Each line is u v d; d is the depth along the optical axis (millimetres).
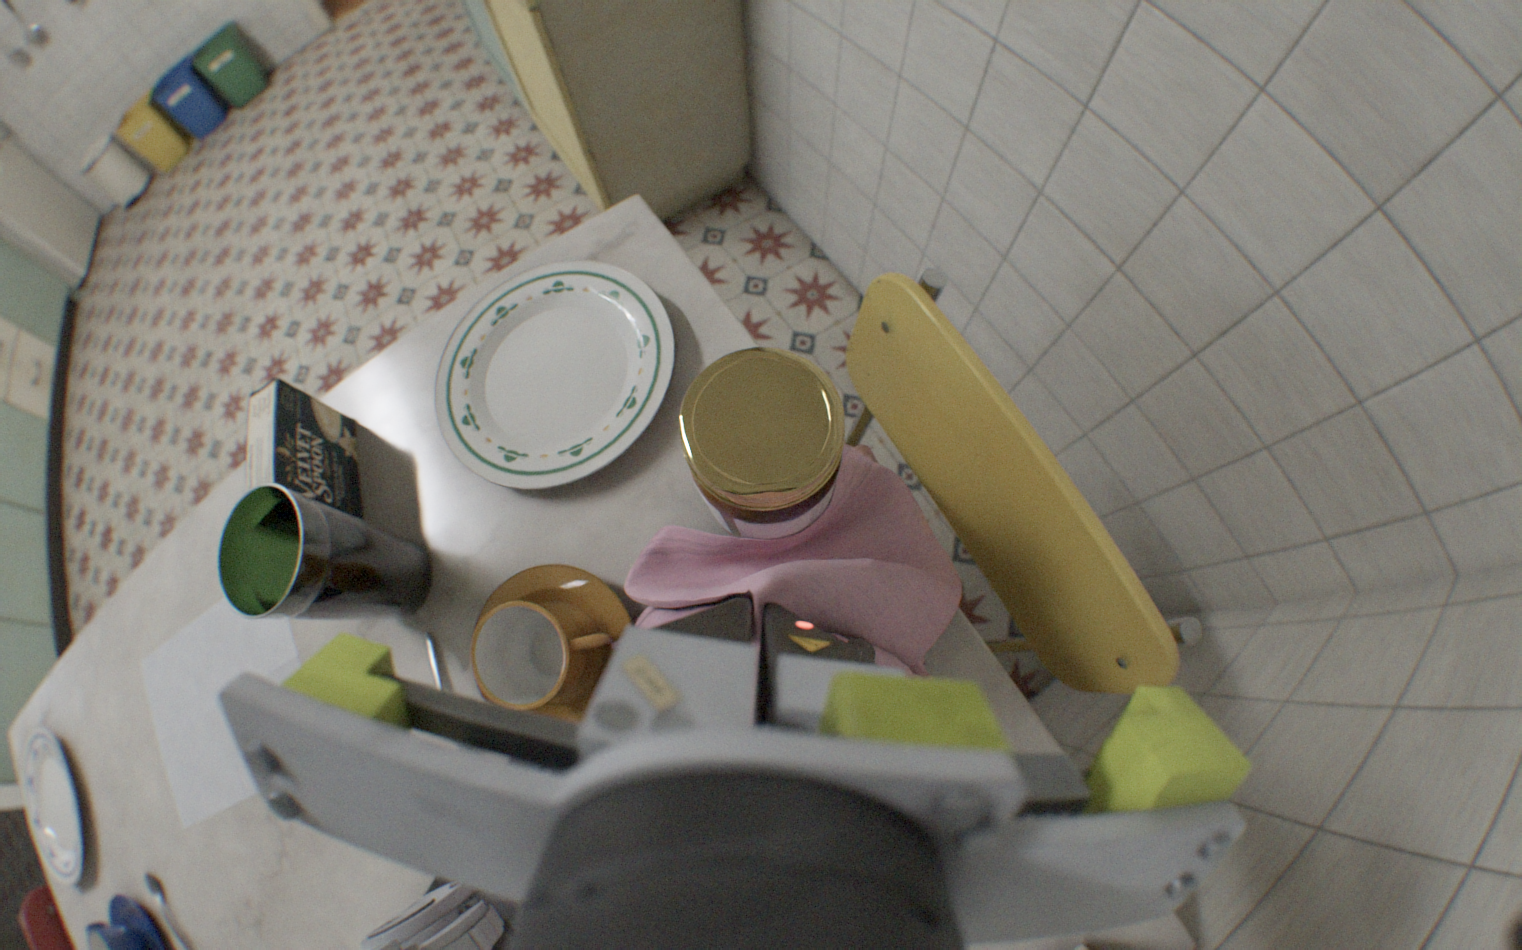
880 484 350
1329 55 257
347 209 1419
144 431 1186
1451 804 193
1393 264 307
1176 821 63
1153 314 607
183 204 1516
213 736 294
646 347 378
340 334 1271
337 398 383
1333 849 258
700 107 1080
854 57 771
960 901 63
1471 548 323
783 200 1332
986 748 60
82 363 1284
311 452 311
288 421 294
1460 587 332
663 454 370
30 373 1017
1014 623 1065
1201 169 437
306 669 70
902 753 58
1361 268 339
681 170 1217
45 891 199
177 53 1343
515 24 867
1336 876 235
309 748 55
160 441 1175
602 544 351
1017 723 318
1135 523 865
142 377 1249
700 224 1357
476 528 353
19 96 758
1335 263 361
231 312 1312
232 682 54
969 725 64
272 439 278
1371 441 406
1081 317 726
